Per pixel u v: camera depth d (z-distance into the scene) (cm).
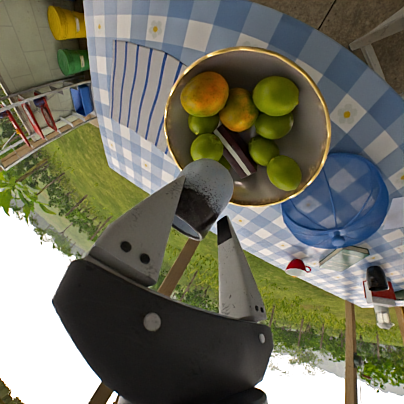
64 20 50.7
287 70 13.5
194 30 19.3
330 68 14.8
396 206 20.7
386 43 24.7
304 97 15.6
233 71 18.5
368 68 11.4
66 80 100.0
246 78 19.4
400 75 28.4
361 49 29.0
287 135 24.0
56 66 82.8
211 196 16.1
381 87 11.8
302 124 19.7
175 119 26.7
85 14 19.8
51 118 92.8
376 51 29.0
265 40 16.6
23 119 82.5
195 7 15.7
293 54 16.3
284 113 16.4
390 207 21.8
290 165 20.3
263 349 5.2
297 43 14.7
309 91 13.7
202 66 17.1
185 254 96.5
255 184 32.4
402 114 11.8
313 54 14.7
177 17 18.0
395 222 22.7
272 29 14.8
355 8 23.0
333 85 16.3
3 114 57.7
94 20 20.9
